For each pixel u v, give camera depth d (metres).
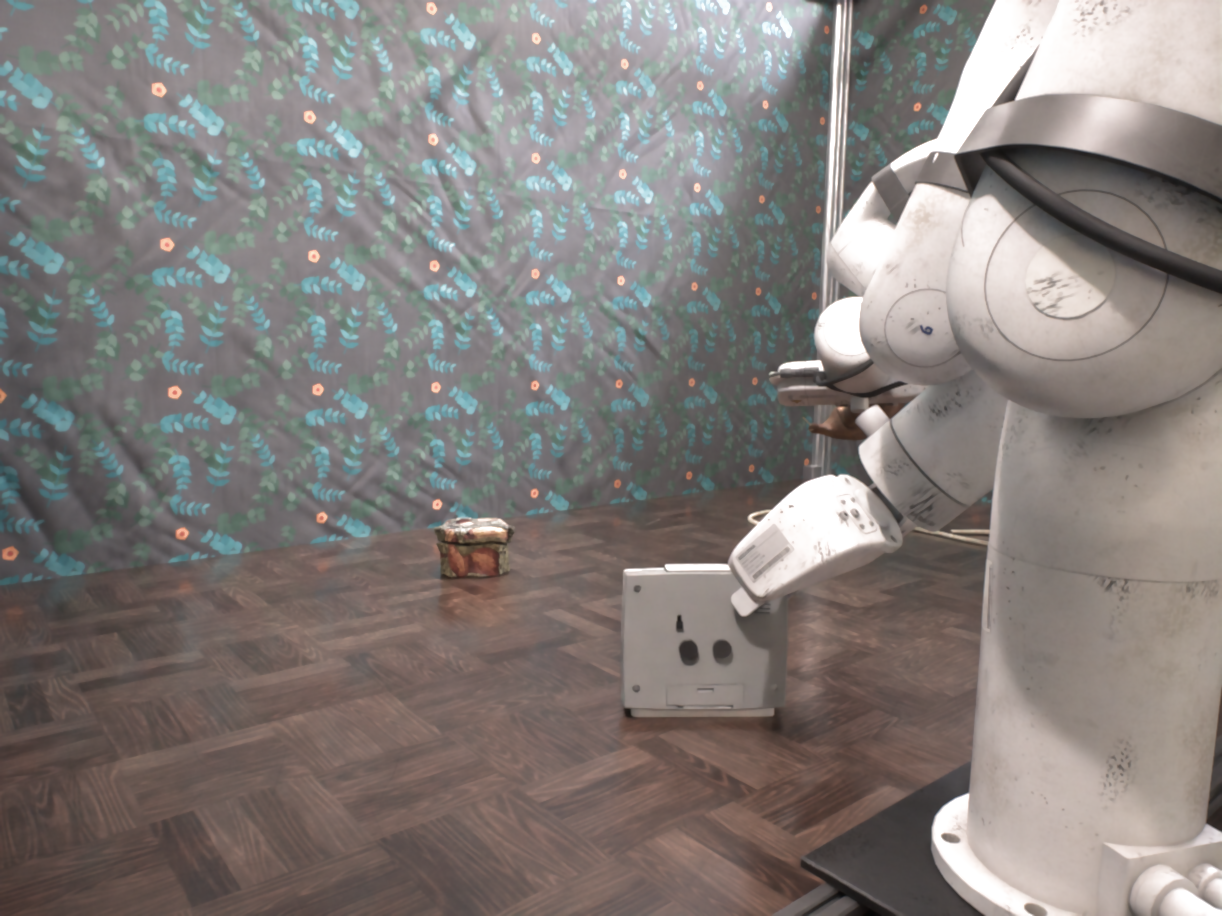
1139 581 0.337
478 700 0.653
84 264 0.948
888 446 0.546
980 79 0.443
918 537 1.249
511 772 0.544
